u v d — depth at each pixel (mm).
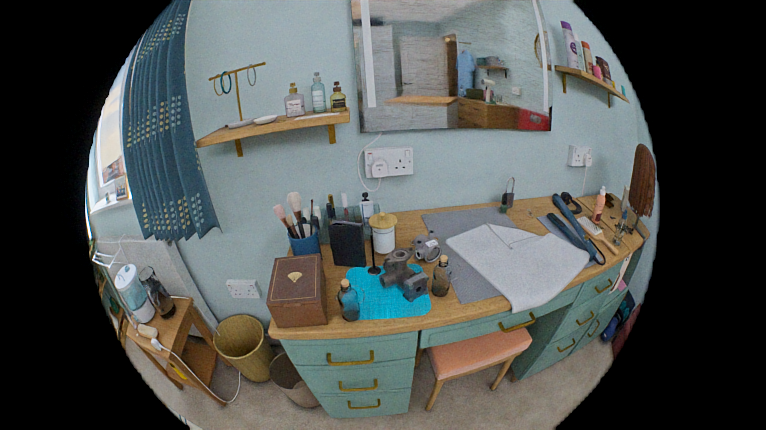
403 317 528
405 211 925
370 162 821
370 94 725
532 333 807
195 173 662
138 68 427
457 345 756
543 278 558
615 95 677
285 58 680
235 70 613
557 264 596
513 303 518
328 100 756
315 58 692
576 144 869
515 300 521
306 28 643
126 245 802
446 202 944
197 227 668
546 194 968
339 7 619
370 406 676
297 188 876
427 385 1017
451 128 788
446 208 924
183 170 607
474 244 720
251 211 899
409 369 611
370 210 782
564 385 760
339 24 647
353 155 841
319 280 532
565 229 706
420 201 934
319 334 503
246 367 930
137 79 448
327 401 696
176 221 666
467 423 782
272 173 844
